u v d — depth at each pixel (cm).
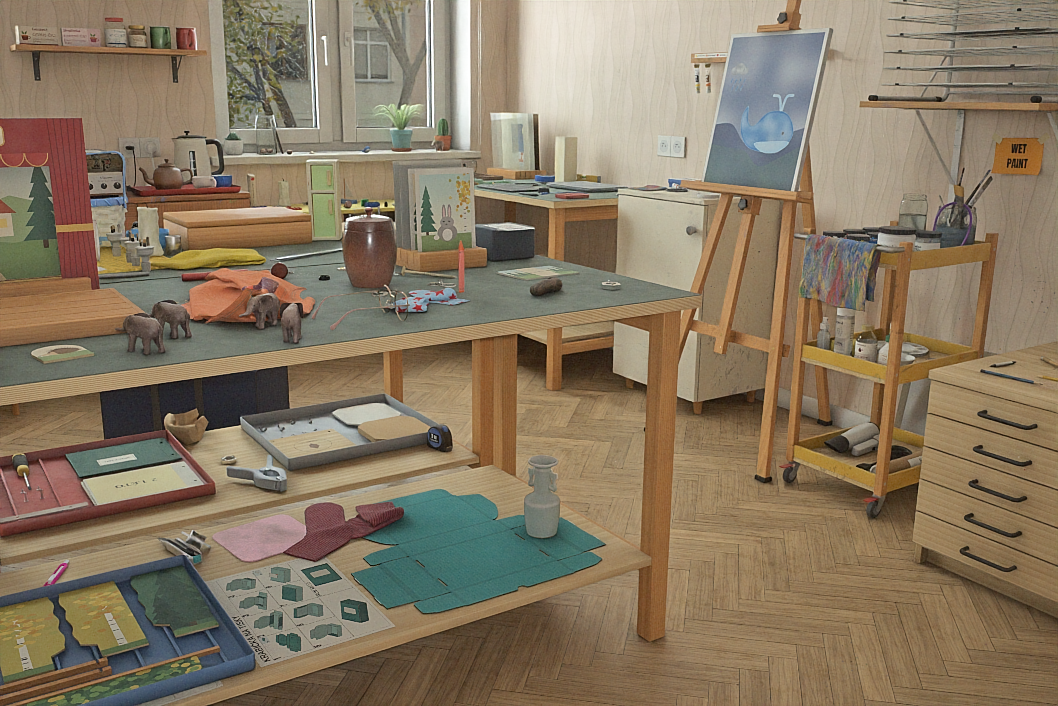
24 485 238.7
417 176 214.2
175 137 424.1
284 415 289.8
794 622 219.7
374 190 480.8
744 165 310.0
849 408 350.5
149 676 158.5
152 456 255.9
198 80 424.4
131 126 413.3
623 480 301.4
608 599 229.1
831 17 335.7
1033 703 190.3
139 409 317.7
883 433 269.5
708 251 327.8
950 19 271.8
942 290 313.5
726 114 318.2
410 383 401.8
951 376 231.5
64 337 152.1
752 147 307.8
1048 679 198.3
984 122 294.4
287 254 237.9
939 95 305.7
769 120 303.0
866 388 343.2
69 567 198.4
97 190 372.5
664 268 364.1
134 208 380.0
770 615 222.6
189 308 174.5
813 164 350.2
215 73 444.8
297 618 180.0
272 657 167.3
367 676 197.3
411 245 219.5
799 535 264.2
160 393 315.0
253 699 189.2
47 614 177.2
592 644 210.0
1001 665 203.3
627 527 268.1
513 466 256.4
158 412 316.4
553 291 194.2
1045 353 253.2
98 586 187.7
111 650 166.0
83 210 181.6
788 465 299.0
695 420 359.1
